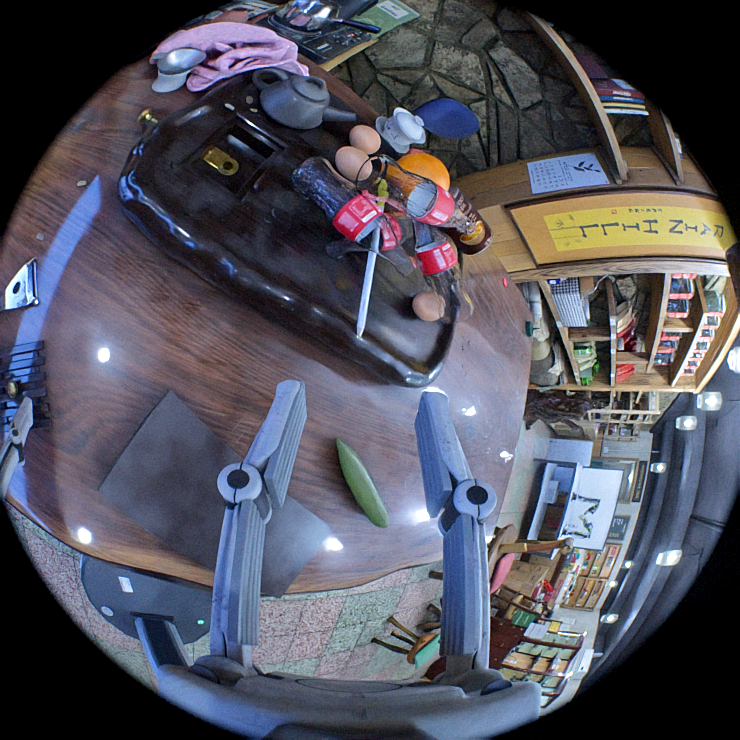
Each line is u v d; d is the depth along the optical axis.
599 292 1.611
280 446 0.112
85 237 0.171
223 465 0.279
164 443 0.236
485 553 0.085
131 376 0.227
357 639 1.427
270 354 0.341
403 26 0.455
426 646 1.294
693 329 1.019
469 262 0.682
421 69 0.678
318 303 0.321
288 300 0.294
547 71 0.450
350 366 0.425
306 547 0.345
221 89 0.198
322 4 0.192
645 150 0.477
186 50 0.128
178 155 0.200
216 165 0.258
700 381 1.354
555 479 4.176
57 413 0.159
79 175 0.137
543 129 0.760
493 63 0.542
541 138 0.812
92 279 0.187
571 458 4.103
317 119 0.292
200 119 0.204
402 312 0.434
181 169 0.207
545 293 1.460
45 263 0.134
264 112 0.259
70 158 0.111
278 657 1.007
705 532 0.705
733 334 0.605
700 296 0.809
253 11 0.180
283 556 0.320
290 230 0.305
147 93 0.157
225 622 0.052
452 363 0.613
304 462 0.371
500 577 1.730
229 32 0.142
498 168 1.067
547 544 1.634
